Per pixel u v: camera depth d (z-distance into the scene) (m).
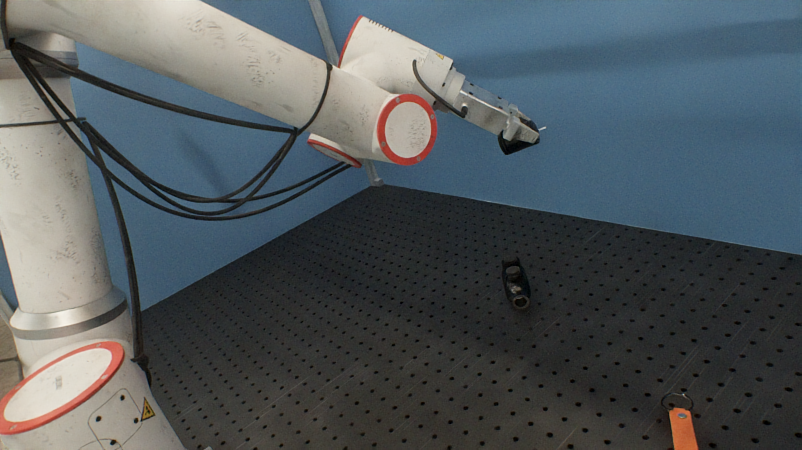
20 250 0.546
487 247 0.949
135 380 0.509
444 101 0.655
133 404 0.495
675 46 0.688
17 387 0.507
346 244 1.143
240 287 1.105
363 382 0.717
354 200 1.381
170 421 0.764
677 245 0.785
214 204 1.204
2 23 0.423
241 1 1.173
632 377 0.588
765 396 0.519
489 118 0.703
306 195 1.338
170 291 1.174
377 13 1.120
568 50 0.811
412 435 0.607
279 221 1.305
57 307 0.564
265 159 1.260
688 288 0.693
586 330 0.678
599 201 0.899
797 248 0.687
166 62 0.469
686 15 0.660
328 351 0.805
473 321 0.765
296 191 1.320
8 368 2.971
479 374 0.668
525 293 0.752
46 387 0.490
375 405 0.669
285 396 0.738
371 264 1.023
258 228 1.275
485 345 0.710
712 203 0.747
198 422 0.743
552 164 0.941
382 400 0.679
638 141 0.791
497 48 0.915
